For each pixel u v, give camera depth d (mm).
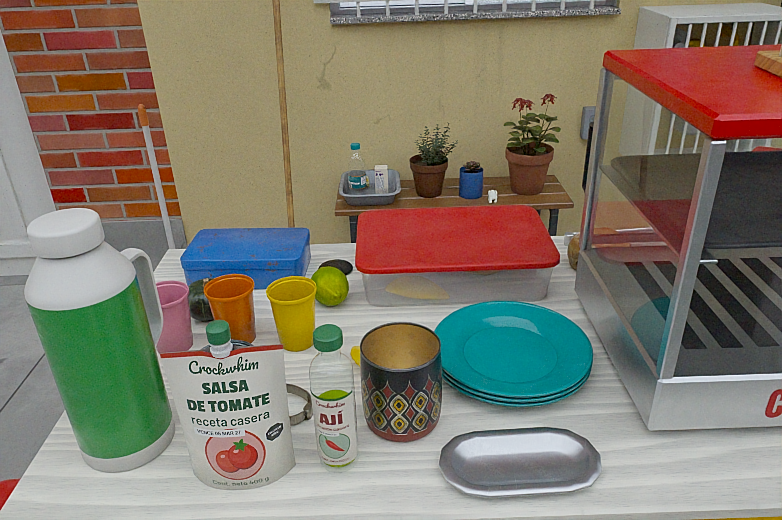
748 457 664
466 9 2227
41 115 2321
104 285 586
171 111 2322
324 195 2490
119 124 2341
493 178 2430
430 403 678
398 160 2426
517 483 632
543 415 729
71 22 2170
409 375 648
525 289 976
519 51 2241
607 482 641
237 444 617
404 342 732
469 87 2298
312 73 2265
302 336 840
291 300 872
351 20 2154
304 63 2248
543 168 2217
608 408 736
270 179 2454
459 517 611
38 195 2555
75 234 566
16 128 2423
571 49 2240
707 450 674
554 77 2286
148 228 2532
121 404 635
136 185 2457
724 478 641
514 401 712
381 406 672
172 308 815
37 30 2180
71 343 590
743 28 2216
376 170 2213
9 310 2484
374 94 2304
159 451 689
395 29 2198
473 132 2378
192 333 874
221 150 2395
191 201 2493
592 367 803
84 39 2197
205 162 2417
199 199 2489
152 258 2597
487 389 718
